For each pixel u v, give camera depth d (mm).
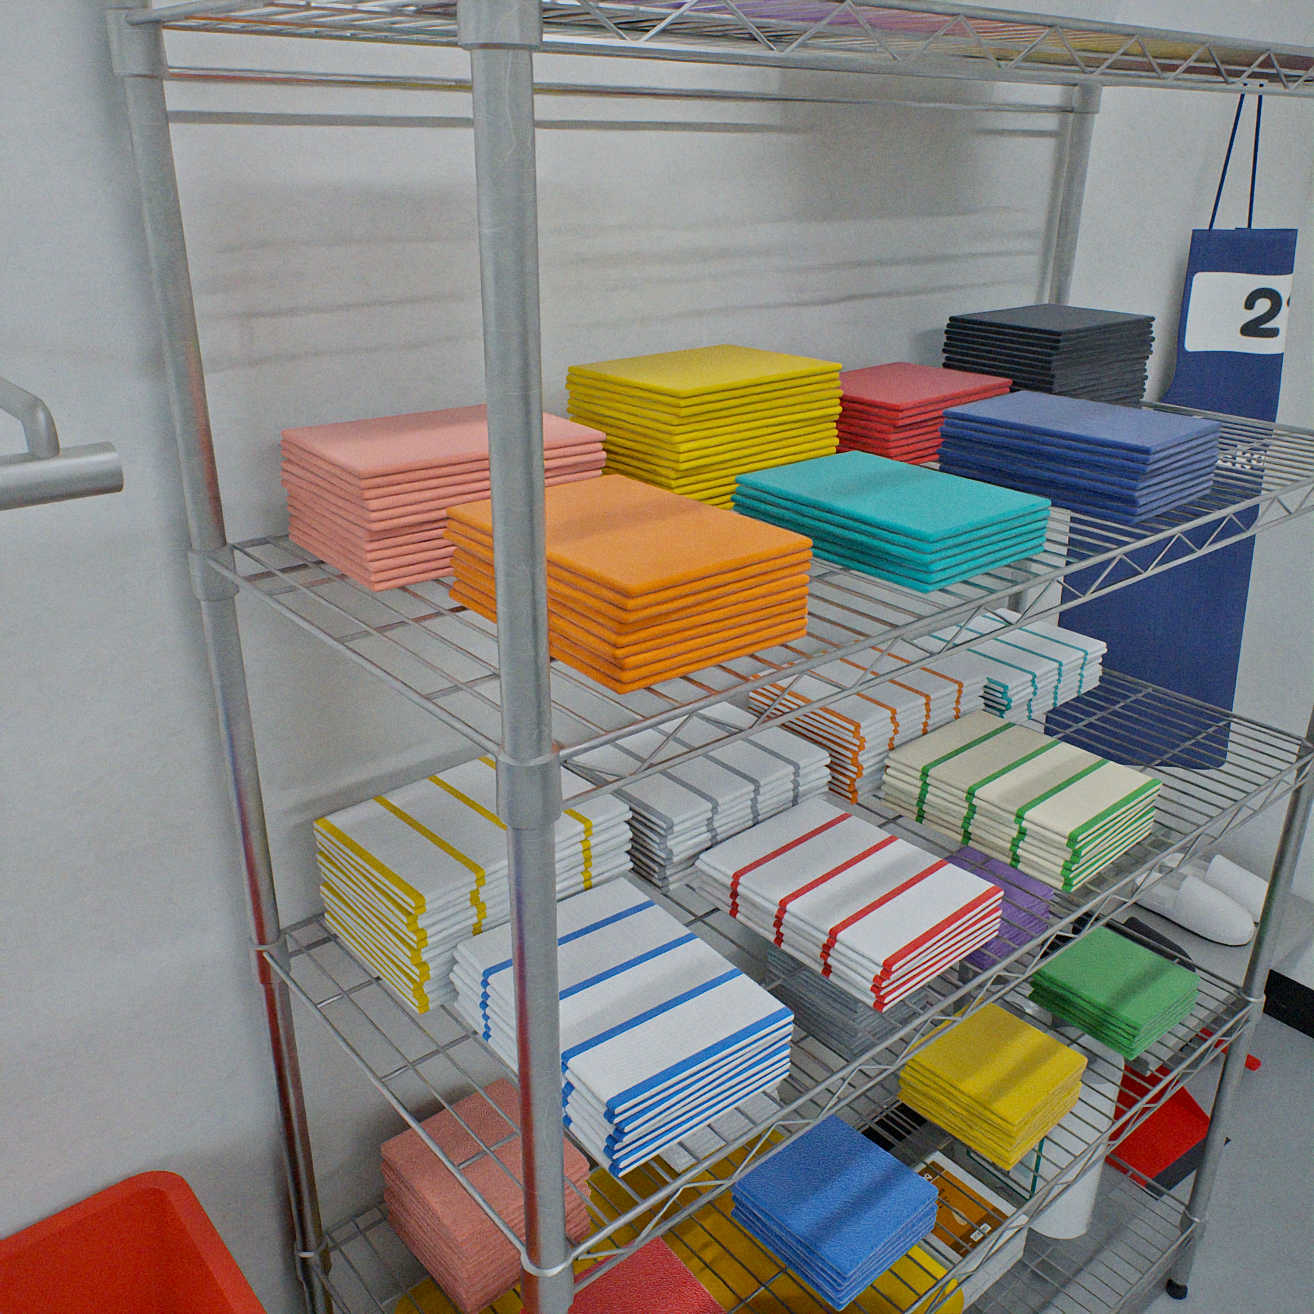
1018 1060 1356
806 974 1473
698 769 1188
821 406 1062
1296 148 1887
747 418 1008
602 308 1121
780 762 1204
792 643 1457
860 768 1265
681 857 1122
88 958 989
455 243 1004
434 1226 1134
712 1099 859
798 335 1300
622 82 1060
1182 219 1734
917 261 1388
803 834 1140
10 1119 989
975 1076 1332
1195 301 1744
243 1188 1169
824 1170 1231
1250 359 1753
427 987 968
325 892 1050
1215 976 1614
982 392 1222
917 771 1240
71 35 782
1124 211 1631
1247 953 2062
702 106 1124
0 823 909
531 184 506
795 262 1263
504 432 541
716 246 1187
